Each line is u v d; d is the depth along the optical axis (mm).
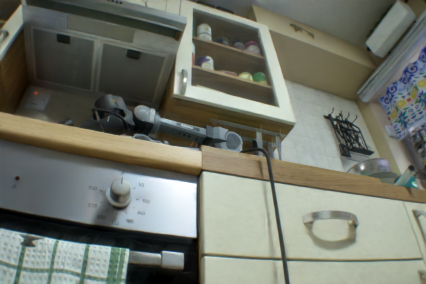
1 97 1013
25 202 392
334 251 496
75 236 391
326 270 467
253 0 1774
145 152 494
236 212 482
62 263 304
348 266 486
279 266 446
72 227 397
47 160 443
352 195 596
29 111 1155
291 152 1529
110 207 435
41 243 320
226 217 470
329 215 502
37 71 1178
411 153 1762
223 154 547
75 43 1088
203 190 488
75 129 474
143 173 489
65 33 1049
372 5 1777
